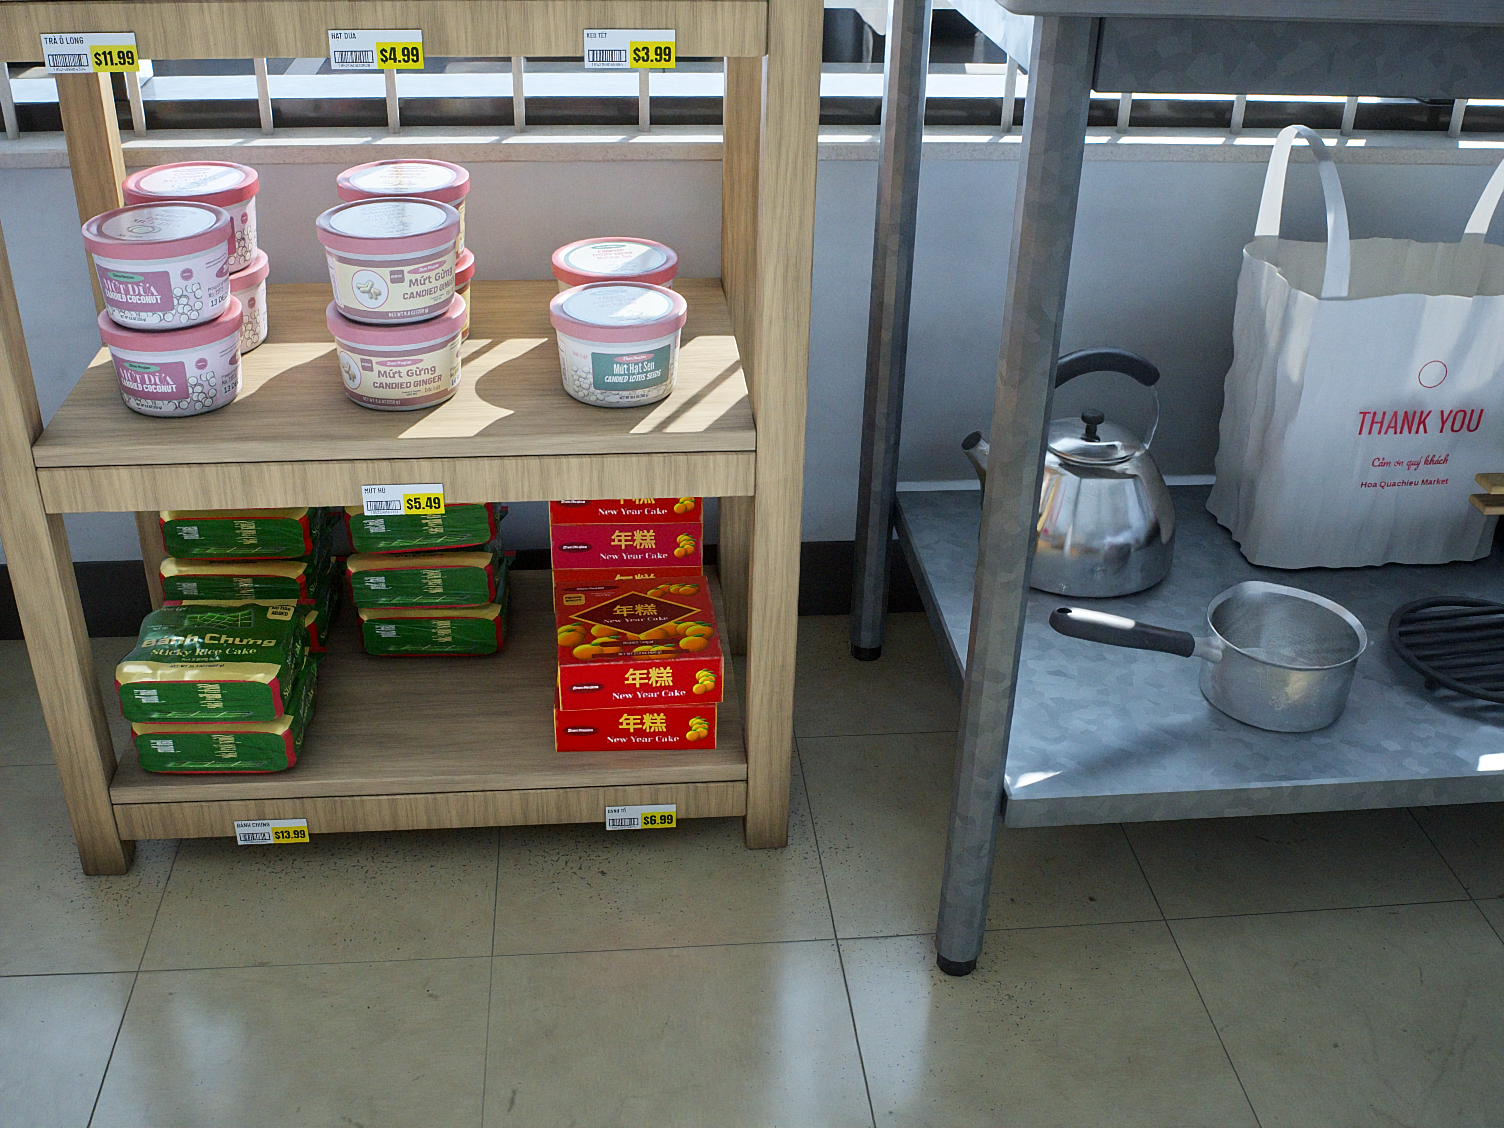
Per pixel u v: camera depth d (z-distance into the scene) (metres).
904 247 1.541
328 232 1.223
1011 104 1.621
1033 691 1.384
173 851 1.466
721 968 1.354
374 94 1.592
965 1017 1.311
